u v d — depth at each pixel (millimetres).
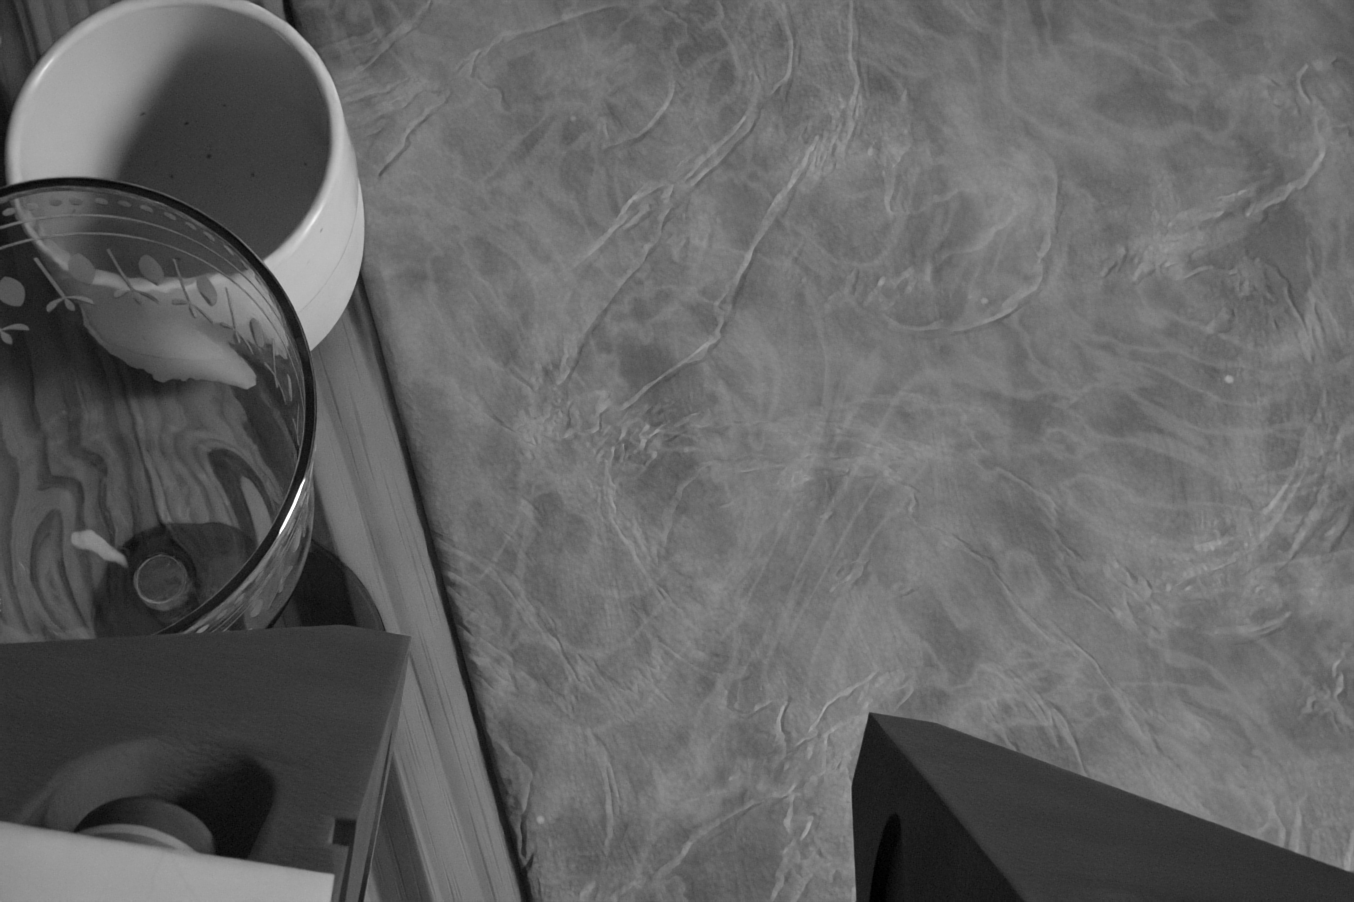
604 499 511
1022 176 531
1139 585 504
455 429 516
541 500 511
